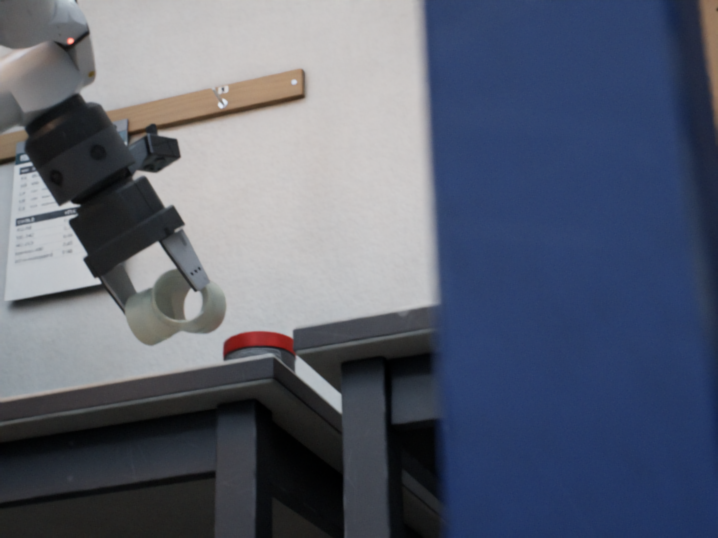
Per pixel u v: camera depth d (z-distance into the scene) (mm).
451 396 139
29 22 1480
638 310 136
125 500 1723
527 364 138
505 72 150
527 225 143
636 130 143
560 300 139
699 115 150
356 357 1370
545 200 144
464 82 151
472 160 148
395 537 1312
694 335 134
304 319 2188
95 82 2483
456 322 142
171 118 2390
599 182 142
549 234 142
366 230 2210
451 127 150
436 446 1504
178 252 1571
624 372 135
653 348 135
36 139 1555
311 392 1499
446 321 142
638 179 141
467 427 138
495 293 142
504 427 136
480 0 154
